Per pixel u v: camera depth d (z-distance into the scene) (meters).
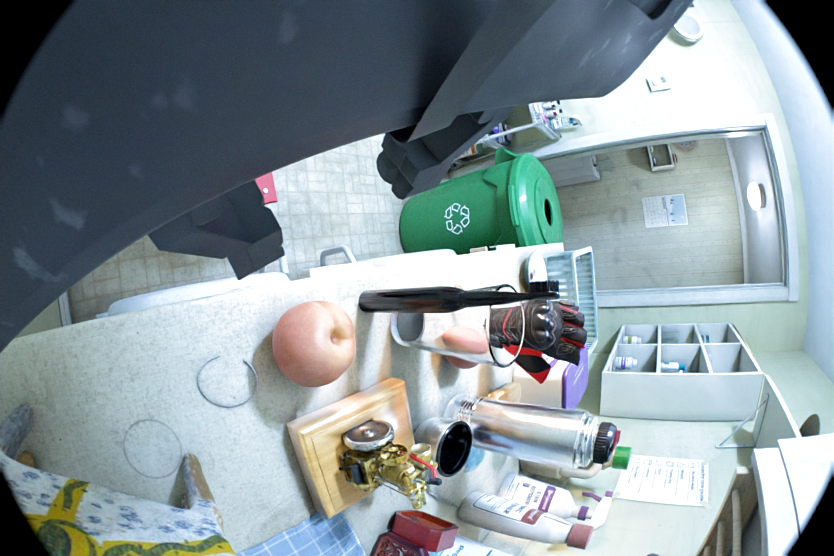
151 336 0.205
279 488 0.279
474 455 0.551
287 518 0.279
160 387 0.206
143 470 0.179
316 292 0.333
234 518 0.235
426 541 0.337
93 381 0.159
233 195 0.069
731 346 0.879
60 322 0.511
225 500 0.233
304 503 0.297
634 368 1.198
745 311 1.042
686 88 1.024
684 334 1.264
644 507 0.537
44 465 0.102
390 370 0.407
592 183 2.701
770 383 0.493
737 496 0.231
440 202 1.537
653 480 0.611
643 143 1.329
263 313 0.287
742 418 0.641
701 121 1.018
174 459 0.204
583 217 2.832
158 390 0.205
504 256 0.652
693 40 0.833
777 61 0.483
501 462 0.634
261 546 0.245
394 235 1.708
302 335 0.246
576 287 0.725
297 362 0.245
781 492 0.149
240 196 0.069
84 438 0.142
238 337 0.267
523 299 0.251
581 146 1.506
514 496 0.597
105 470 0.151
